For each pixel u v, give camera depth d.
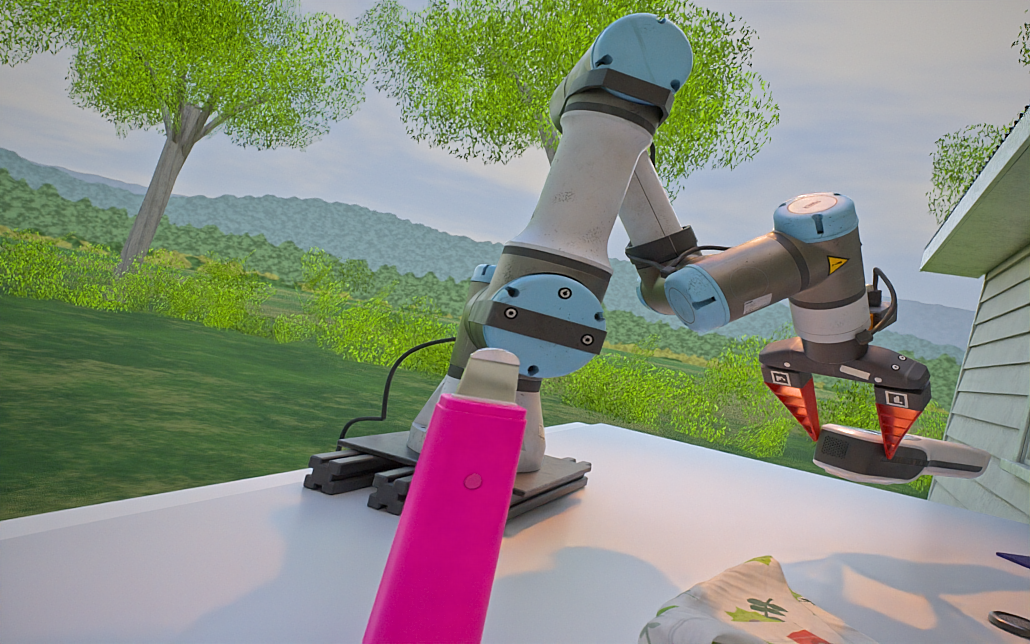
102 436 3.685
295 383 6.883
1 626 0.312
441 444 0.332
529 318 0.533
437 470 0.332
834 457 0.741
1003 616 0.595
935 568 0.744
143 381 5.477
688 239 0.680
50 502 2.644
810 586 0.593
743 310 0.589
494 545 0.342
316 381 7.302
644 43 0.548
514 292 0.545
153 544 0.424
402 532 0.336
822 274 0.599
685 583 0.539
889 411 0.687
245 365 7.524
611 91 0.558
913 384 0.639
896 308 0.719
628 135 0.566
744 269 0.581
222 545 0.442
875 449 0.723
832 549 0.741
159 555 0.410
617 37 0.544
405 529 0.334
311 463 0.598
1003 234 3.776
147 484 3.057
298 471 0.657
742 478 1.092
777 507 0.913
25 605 0.331
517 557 0.524
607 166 0.563
